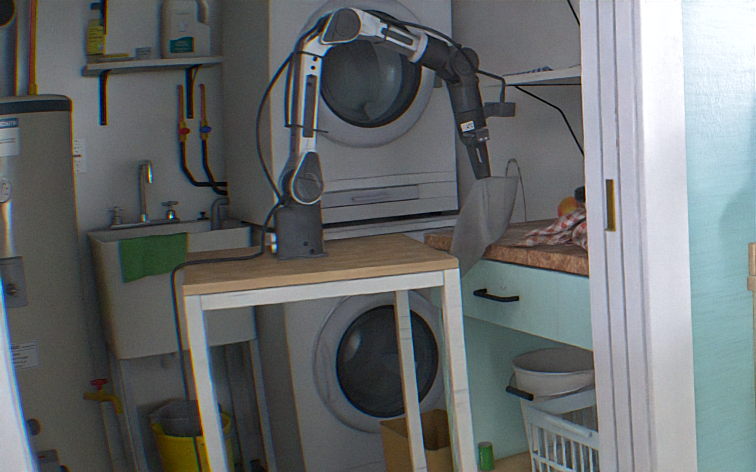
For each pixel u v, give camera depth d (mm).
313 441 2529
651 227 1415
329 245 1675
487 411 2092
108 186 2606
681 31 1433
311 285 1348
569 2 2347
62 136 2138
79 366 2178
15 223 1962
